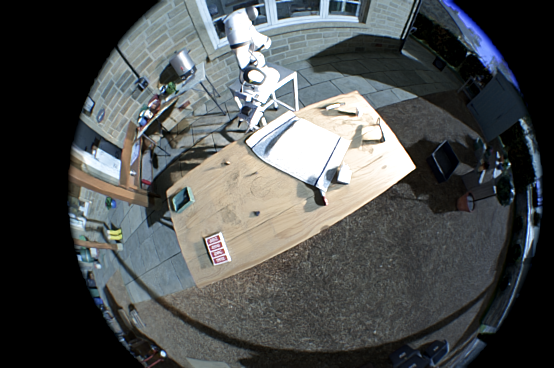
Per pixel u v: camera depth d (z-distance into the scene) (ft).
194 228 2.327
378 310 4.068
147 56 1.587
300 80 6.211
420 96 6.317
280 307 4.181
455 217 4.782
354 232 4.748
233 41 1.283
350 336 3.840
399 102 6.040
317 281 4.406
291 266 4.527
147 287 3.843
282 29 4.189
